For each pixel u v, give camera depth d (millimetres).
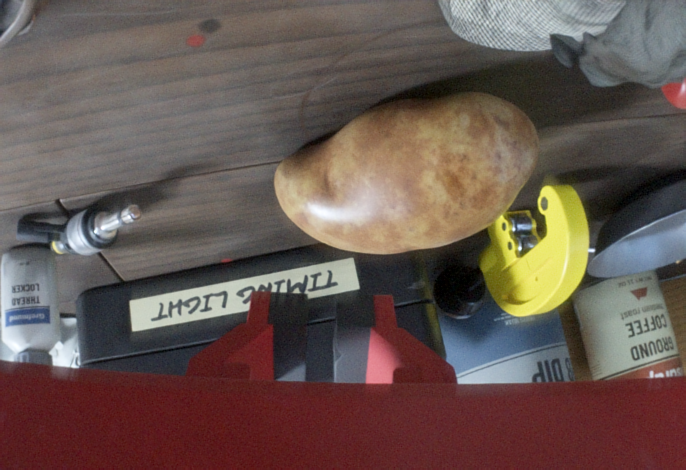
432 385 125
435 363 142
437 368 141
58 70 194
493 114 228
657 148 347
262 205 325
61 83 201
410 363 144
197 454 104
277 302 164
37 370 120
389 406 118
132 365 367
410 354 145
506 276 401
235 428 111
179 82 217
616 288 619
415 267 379
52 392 114
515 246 386
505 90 262
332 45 215
